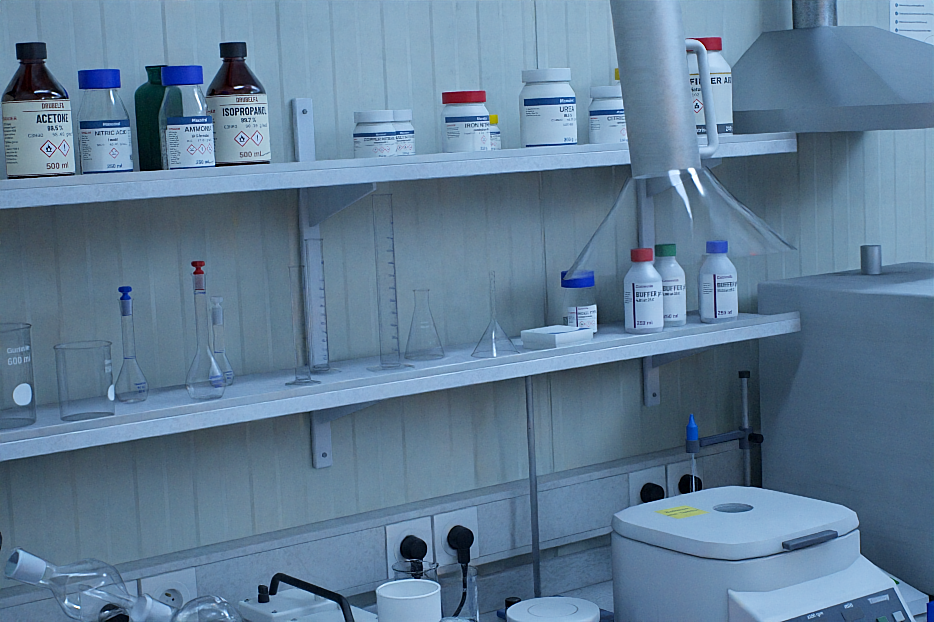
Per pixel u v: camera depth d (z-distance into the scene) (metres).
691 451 2.736
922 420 2.644
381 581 2.556
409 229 2.605
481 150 2.447
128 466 2.349
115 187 2.040
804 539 2.315
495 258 2.709
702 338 2.651
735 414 3.063
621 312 2.880
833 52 2.823
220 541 2.444
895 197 3.287
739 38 3.003
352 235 2.543
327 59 2.496
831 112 2.689
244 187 2.145
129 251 2.327
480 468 2.721
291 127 2.467
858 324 2.729
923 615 2.609
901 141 3.286
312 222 2.474
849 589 2.345
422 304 2.630
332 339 2.535
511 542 2.703
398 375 2.309
